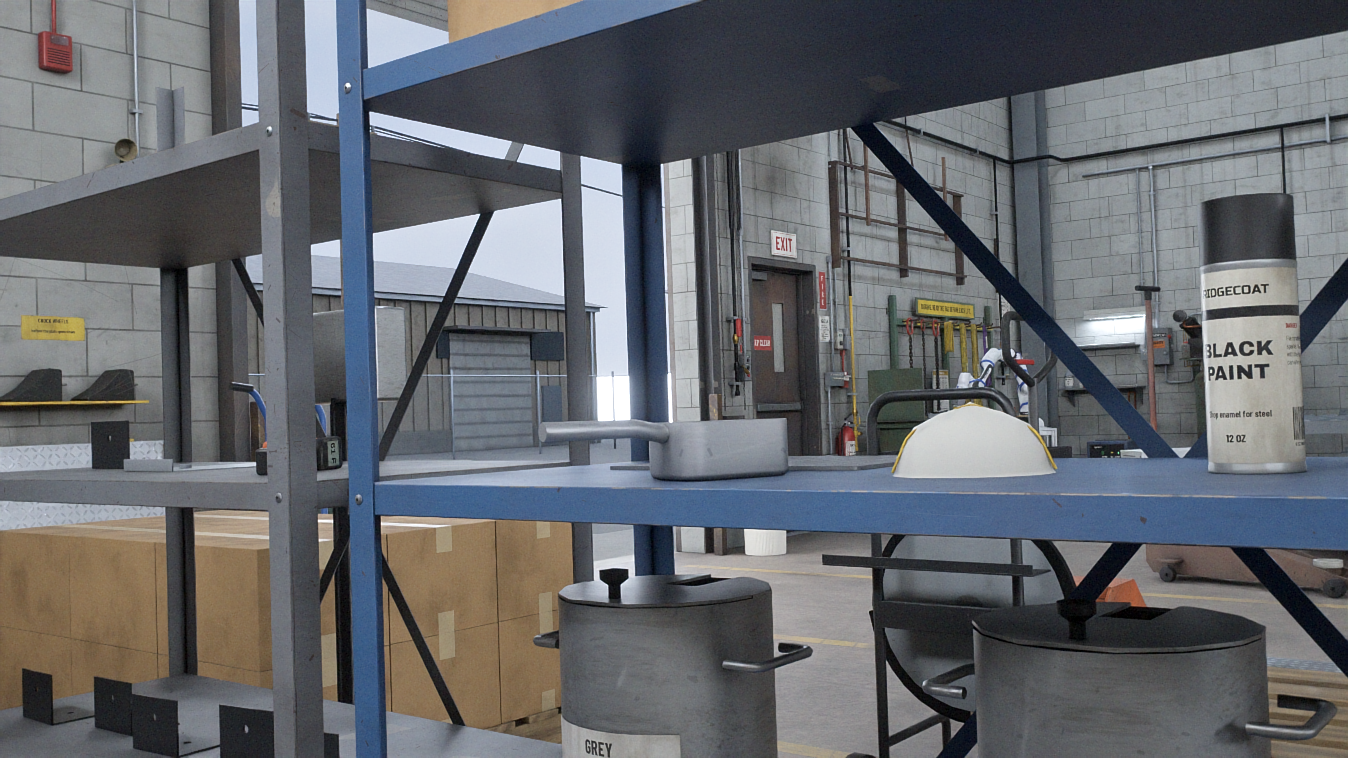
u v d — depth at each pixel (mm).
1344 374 11297
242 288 5679
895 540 2958
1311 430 6678
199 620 2651
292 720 1257
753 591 1171
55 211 1616
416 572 2839
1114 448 12121
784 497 892
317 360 2420
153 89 5517
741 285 9007
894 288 10911
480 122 1295
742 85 1184
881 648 2834
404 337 2369
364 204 1186
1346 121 11286
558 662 3192
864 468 1128
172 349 2231
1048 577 2719
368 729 1181
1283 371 877
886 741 2830
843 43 1058
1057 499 767
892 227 10931
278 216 1271
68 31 5227
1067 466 1069
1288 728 822
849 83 1190
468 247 1768
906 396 2792
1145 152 12399
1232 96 11891
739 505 916
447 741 1686
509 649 3059
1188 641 857
